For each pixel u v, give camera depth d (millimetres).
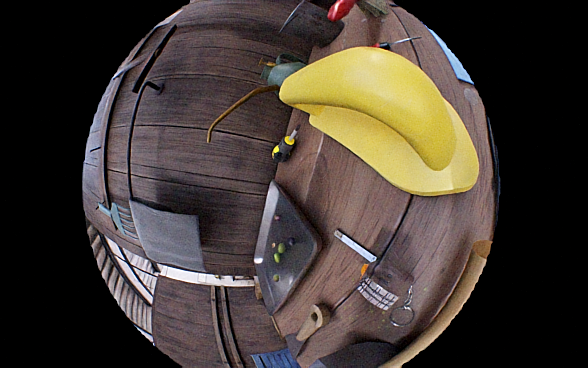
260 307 1280
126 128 116
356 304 80
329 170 153
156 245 182
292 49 234
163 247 192
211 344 441
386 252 75
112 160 103
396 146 51
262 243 329
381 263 67
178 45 95
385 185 87
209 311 913
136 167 175
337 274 113
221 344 488
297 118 259
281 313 201
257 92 161
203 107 223
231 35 156
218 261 367
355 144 78
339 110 94
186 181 261
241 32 161
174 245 205
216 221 325
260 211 367
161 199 238
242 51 196
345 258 110
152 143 187
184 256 224
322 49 187
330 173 151
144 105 132
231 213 336
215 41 148
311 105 112
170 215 193
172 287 908
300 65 151
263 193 353
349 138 83
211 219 317
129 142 105
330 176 150
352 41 104
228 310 1061
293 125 273
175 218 199
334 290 109
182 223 208
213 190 298
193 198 281
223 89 225
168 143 211
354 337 58
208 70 187
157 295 602
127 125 116
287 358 499
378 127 61
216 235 337
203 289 1197
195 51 140
